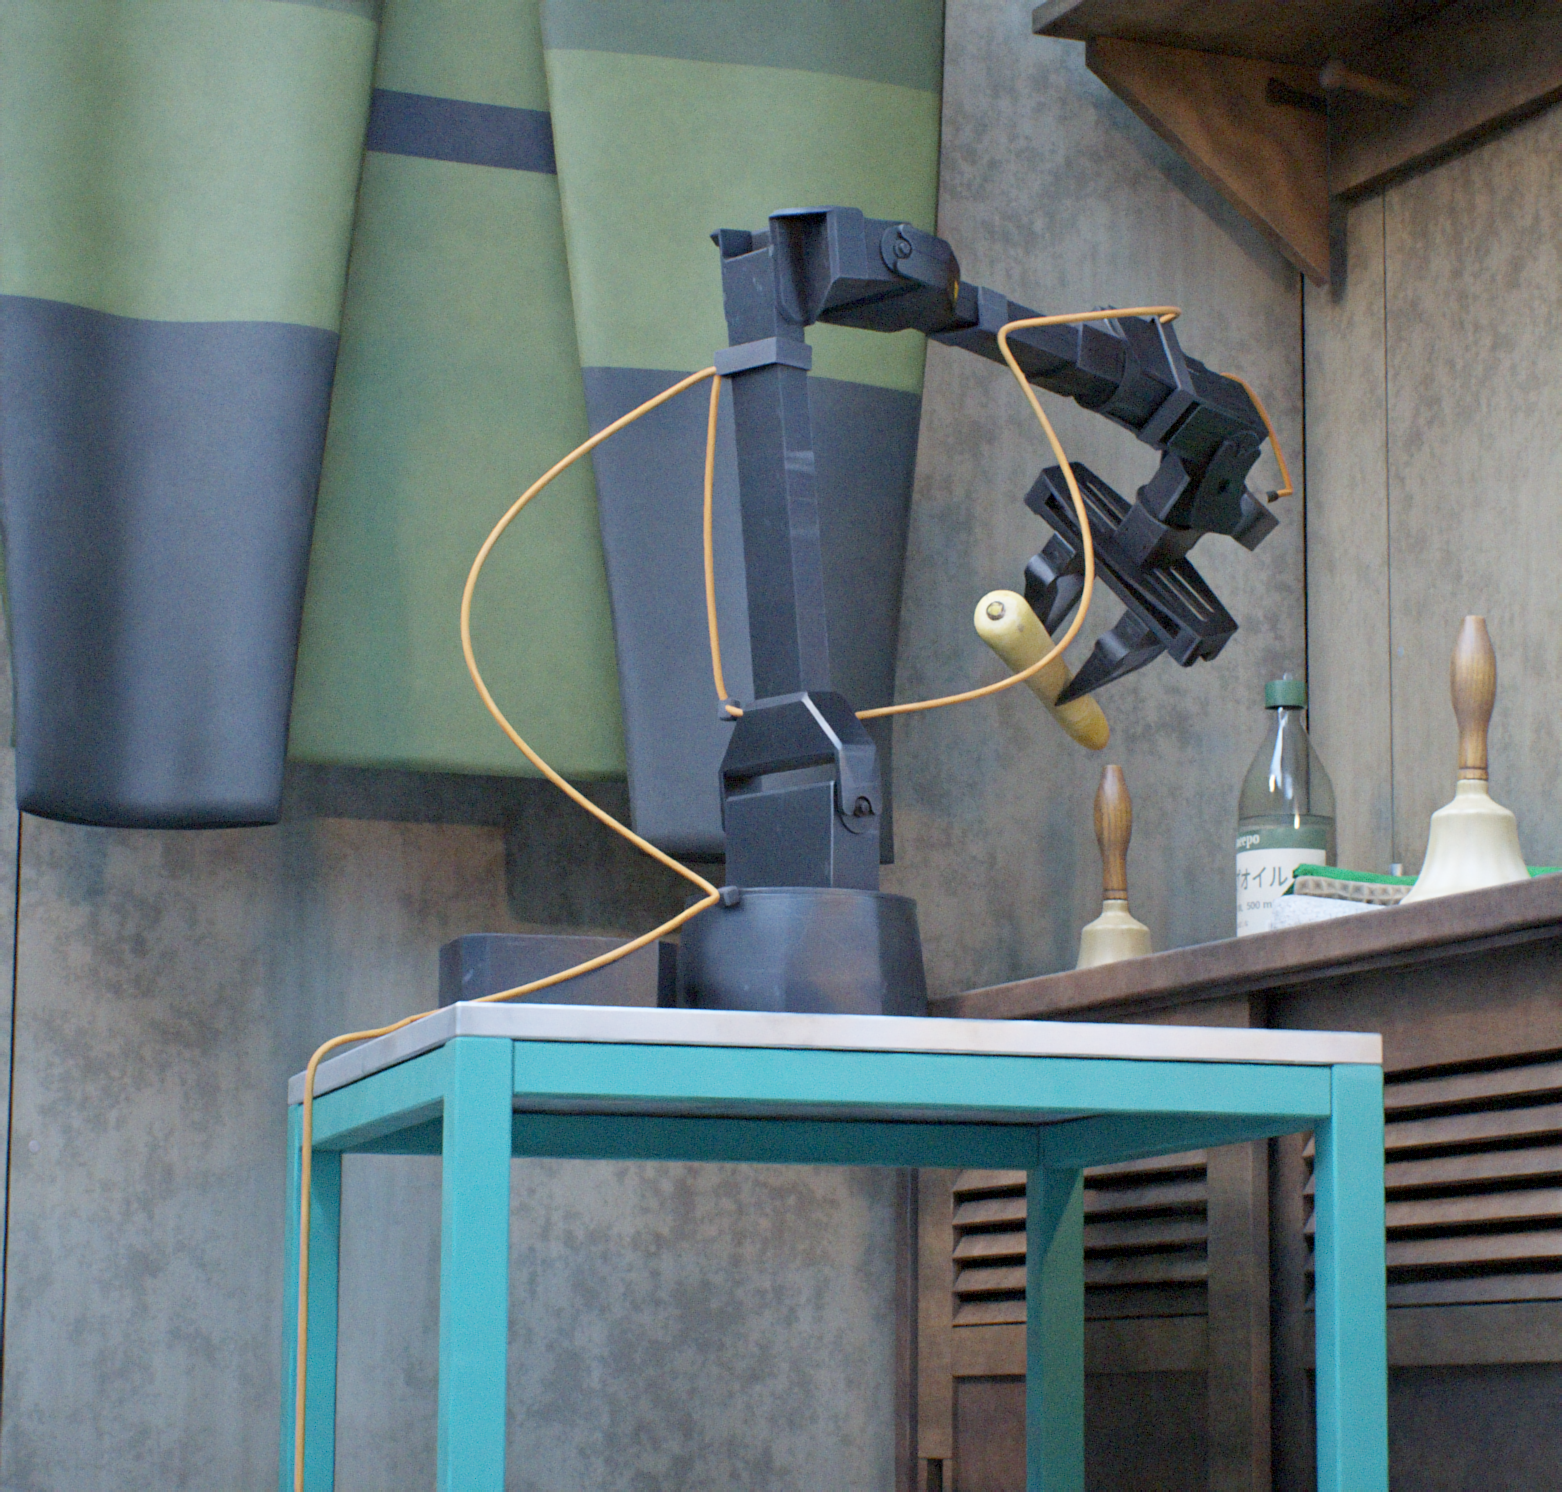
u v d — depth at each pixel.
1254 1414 2.475
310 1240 2.495
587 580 2.788
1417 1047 2.381
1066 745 3.048
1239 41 3.068
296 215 2.690
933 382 3.046
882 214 2.858
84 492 2.621
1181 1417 2.558
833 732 2.356
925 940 2.984
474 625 2.753
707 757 2.745
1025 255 3.089
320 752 2.704
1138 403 2.589
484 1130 2.083
